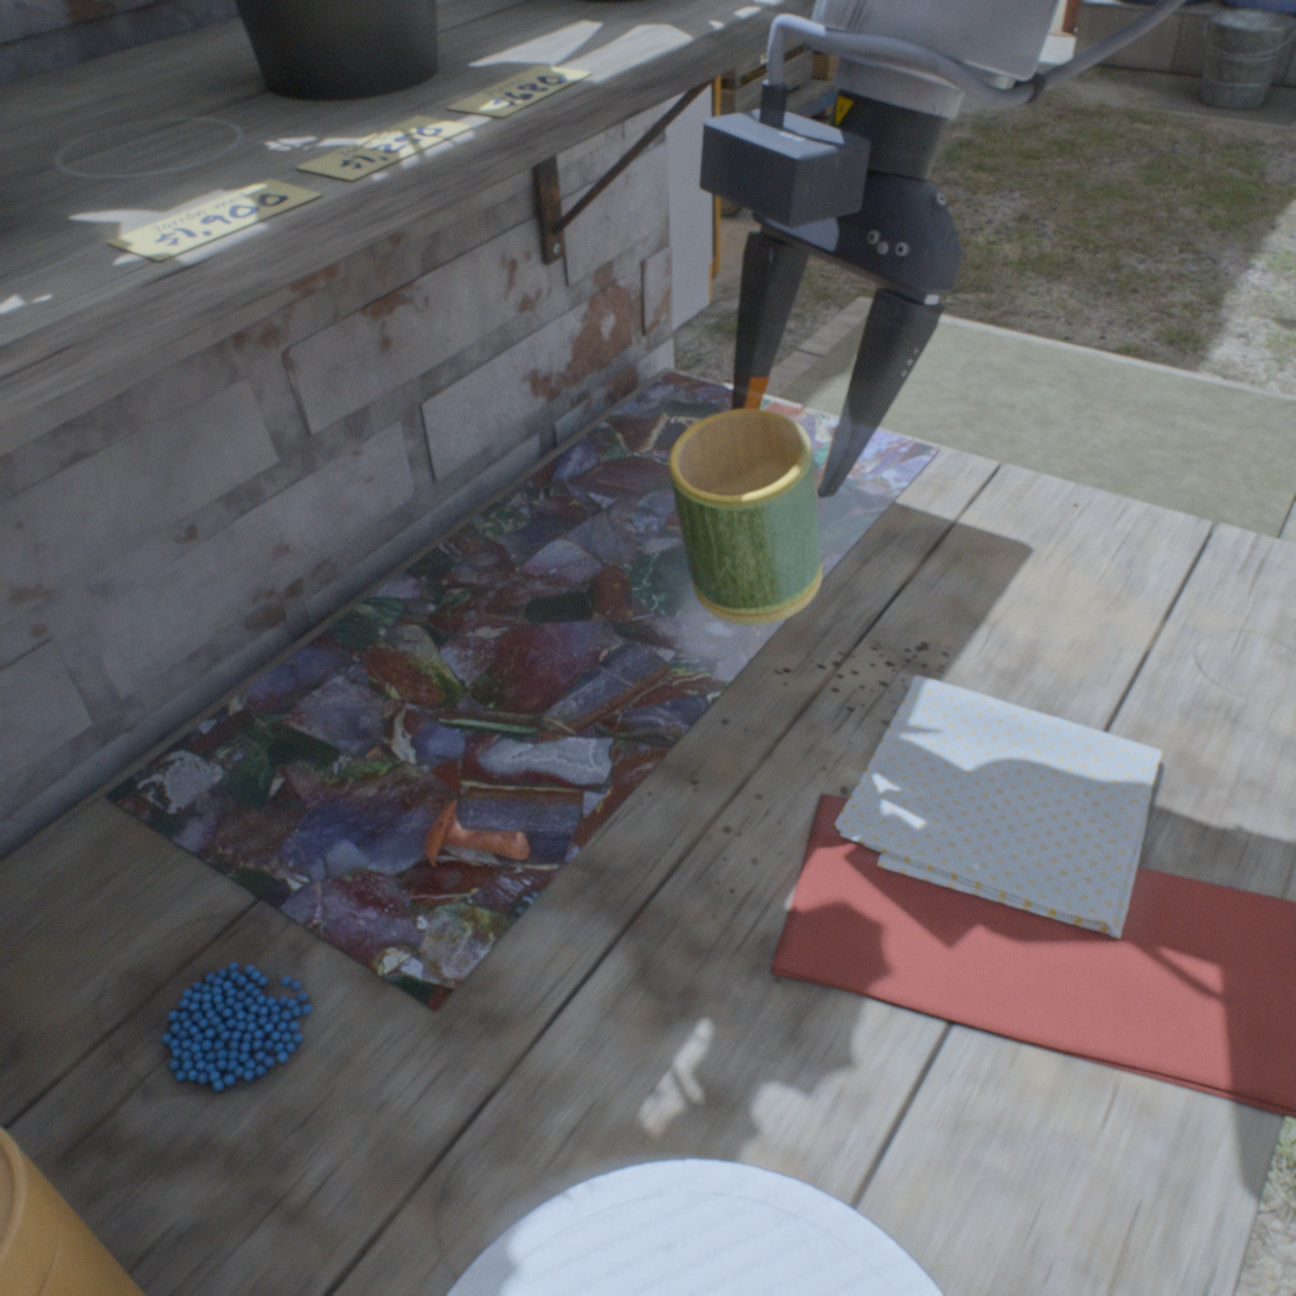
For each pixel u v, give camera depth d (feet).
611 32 1.918
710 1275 1.359
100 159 1.522
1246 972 1.933
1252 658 2.529
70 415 2.122
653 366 3.738
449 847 2.211
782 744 2.389
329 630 2.721
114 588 2.336
